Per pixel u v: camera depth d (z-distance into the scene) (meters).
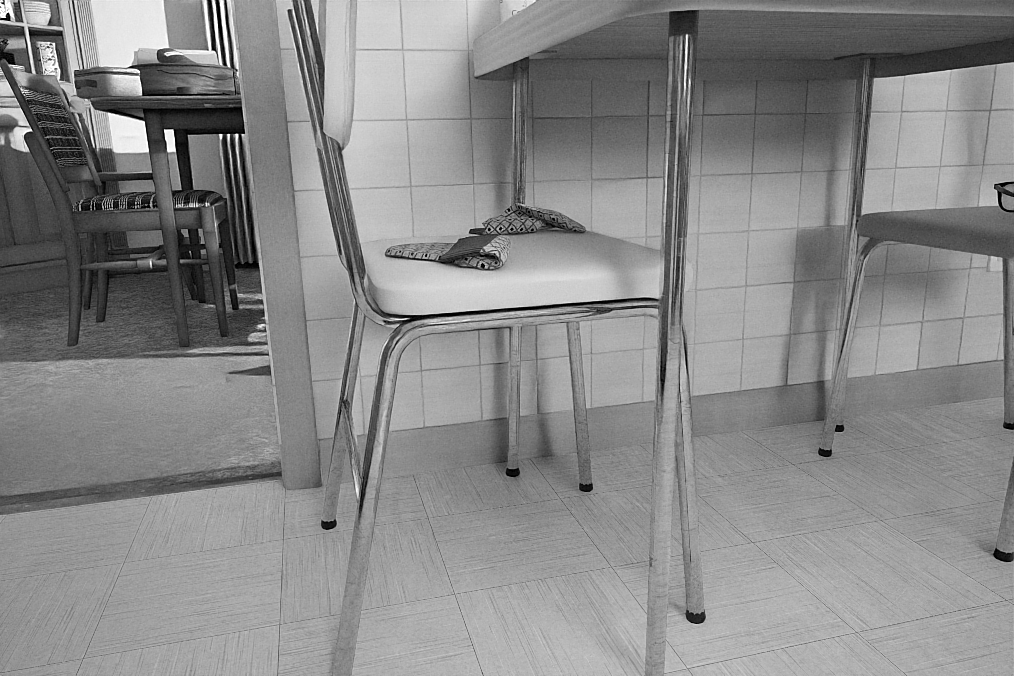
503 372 1.431
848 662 0.882
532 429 1.462
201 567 1.119
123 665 0.908
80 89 2.084
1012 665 0.870
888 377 1.663
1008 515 1.071
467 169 1.323
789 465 1.417
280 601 1.029
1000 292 1.698
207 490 1.373
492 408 1.442
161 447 1.580
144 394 1.929
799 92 1.454
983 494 1.284
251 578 1.087
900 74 1.395
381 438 0.802
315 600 1.030
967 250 1.107
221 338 2.493
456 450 1.431
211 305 3.036
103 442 1.613
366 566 0.831
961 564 1.077
